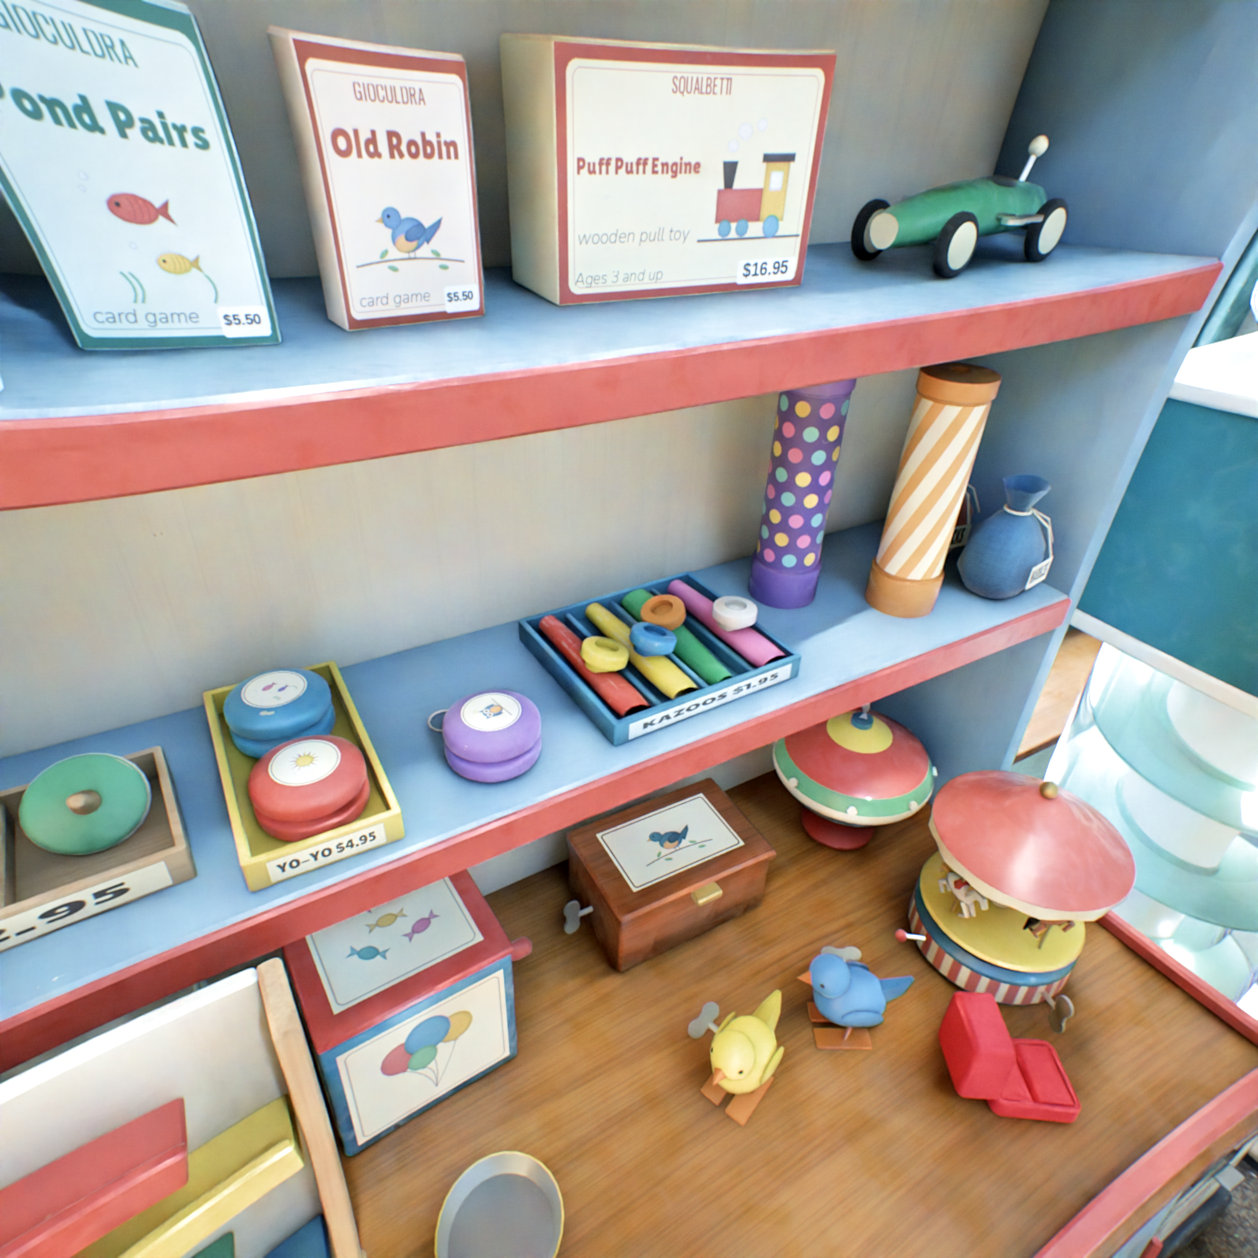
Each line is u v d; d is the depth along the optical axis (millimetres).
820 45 520
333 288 346
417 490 523
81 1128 350
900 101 569
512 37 381
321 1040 509
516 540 581
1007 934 689
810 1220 563
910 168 600
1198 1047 682
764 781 900
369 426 304
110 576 457
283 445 292
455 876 613
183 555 470
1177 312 541
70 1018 370
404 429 311
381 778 444
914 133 587
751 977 704
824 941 737
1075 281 497
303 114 311
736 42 491
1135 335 588
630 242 407
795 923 751
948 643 616
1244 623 725
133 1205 338
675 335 372
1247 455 692
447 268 362
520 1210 556
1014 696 751
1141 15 559
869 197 593
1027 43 603
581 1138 595
